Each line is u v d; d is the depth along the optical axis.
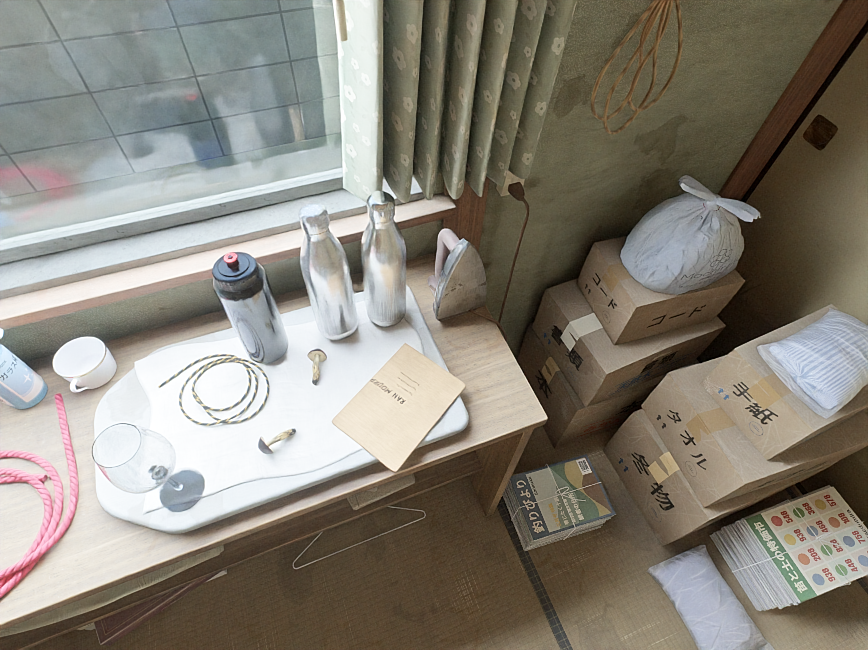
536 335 1.622
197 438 0.909
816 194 1.354
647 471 1.507
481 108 0.872
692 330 1.404
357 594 1.470
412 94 0.792
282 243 0.999
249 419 0.931
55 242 0.925
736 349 1.172
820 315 1.228
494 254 1.333
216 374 0.980
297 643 1.402
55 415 0.961
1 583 0.799
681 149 1.277
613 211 1.378
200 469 0.878
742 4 1.000
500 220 1.235
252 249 0.988
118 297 0.935
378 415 0.937
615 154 1.201
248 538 1.338
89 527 0.855
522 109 0.929
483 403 0.997
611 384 1.391
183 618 1.429
